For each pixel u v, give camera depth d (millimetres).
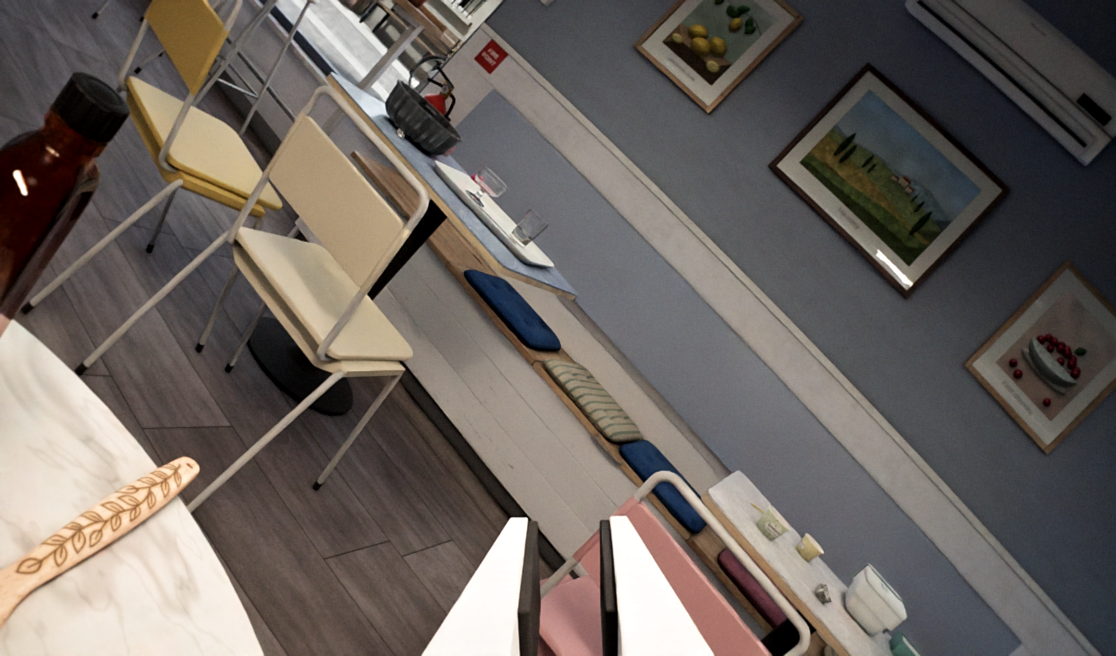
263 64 3969
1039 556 2696
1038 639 2664
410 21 3469
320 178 1517
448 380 2934
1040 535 2701
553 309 3317
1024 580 2694
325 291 1788
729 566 2577
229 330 2320
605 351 3234
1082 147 2613
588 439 2751
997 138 2848
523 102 3475
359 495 2205
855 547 2849
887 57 3001
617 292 3210
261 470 1934
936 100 2931
